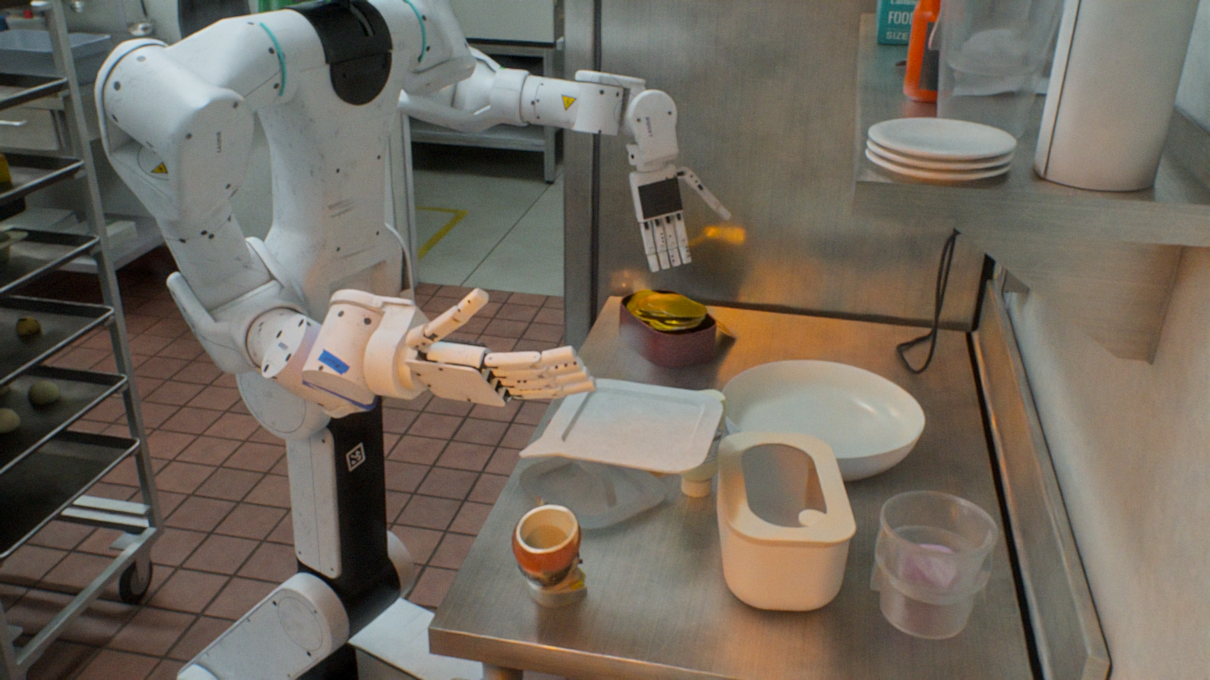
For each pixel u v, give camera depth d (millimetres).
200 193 1194
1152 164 922
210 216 1267
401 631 2009
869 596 1308
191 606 2643
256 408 1507
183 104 1132
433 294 4412
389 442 3350
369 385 1071
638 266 2110
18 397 2384
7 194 2013
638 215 1829
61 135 3707
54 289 4390
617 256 2111
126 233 4129
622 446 1262
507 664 1243
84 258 3969
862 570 1353
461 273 4615
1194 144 987
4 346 2237
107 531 2915
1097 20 879
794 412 1704
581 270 2140
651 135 1748
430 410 3537
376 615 1729
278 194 1401
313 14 1271
